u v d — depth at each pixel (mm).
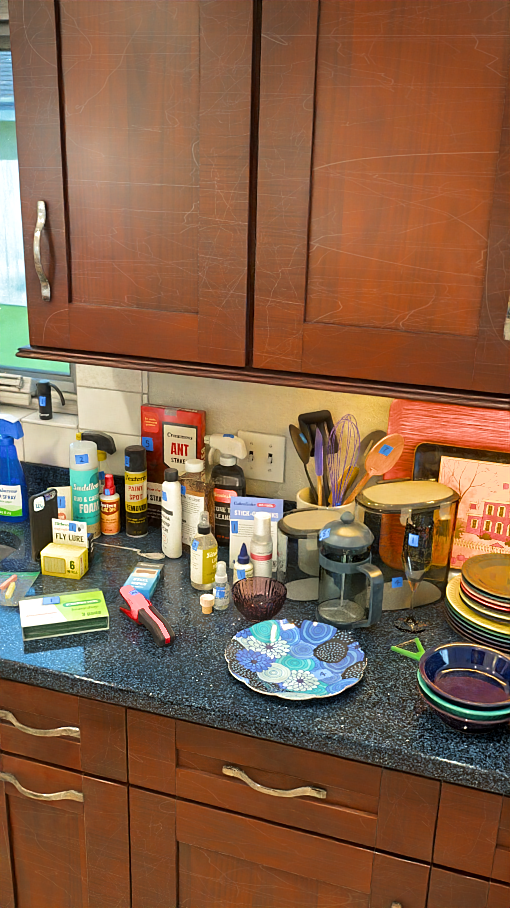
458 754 1282
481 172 1321
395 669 1492
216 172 1441
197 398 1947
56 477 2116
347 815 1393
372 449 1730
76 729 1524
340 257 1430
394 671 1486
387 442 1741
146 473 1946
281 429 1906
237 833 1480
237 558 1698
